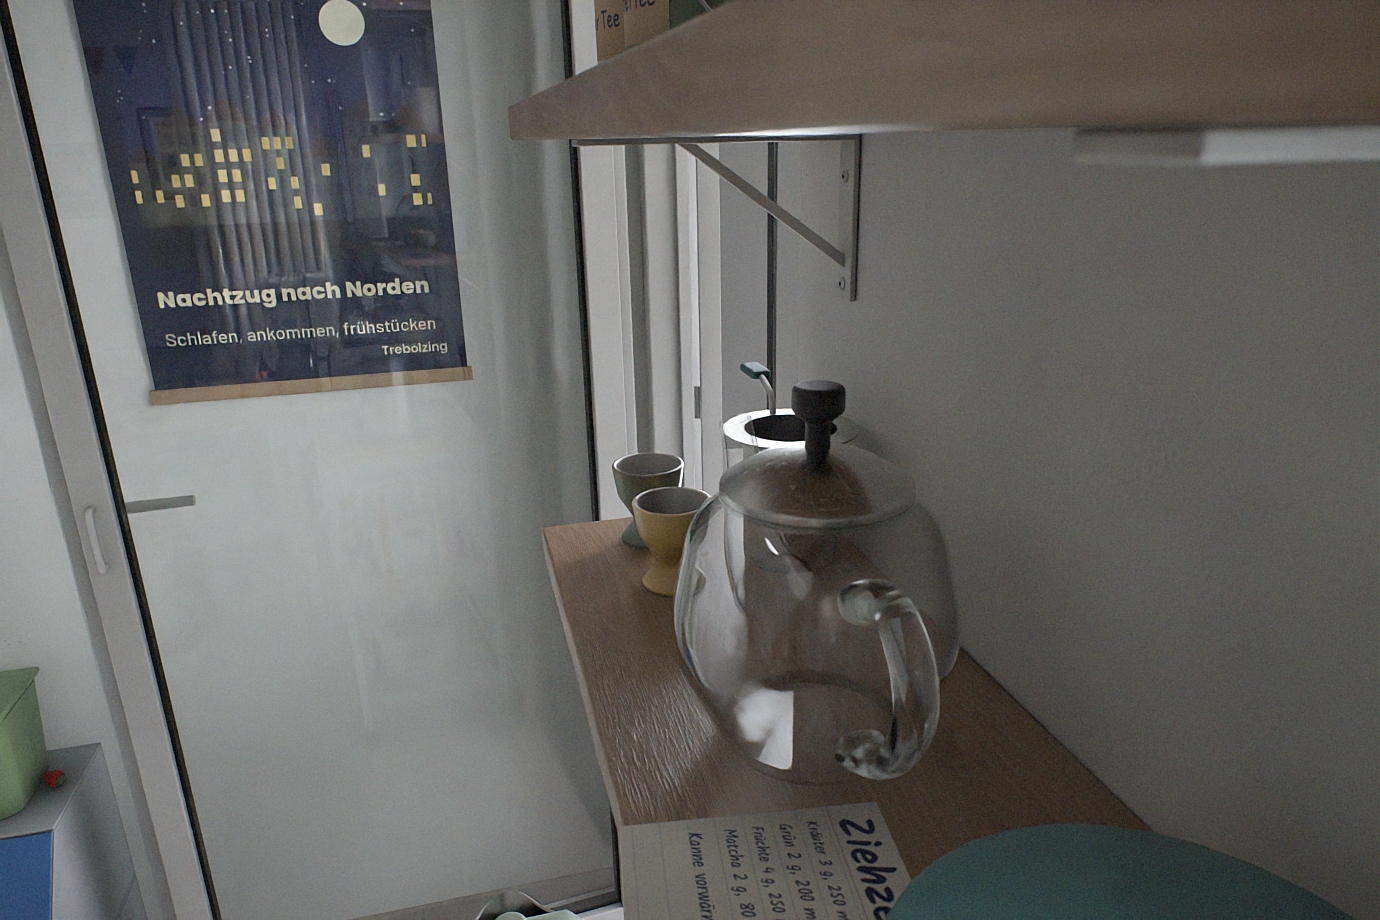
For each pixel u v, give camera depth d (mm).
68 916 1488
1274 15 52
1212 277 312
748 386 1723
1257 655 310
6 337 1470
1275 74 52
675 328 1604
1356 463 269
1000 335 437
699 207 1564
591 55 1388
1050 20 70
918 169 496
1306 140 99
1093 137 111
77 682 1662
